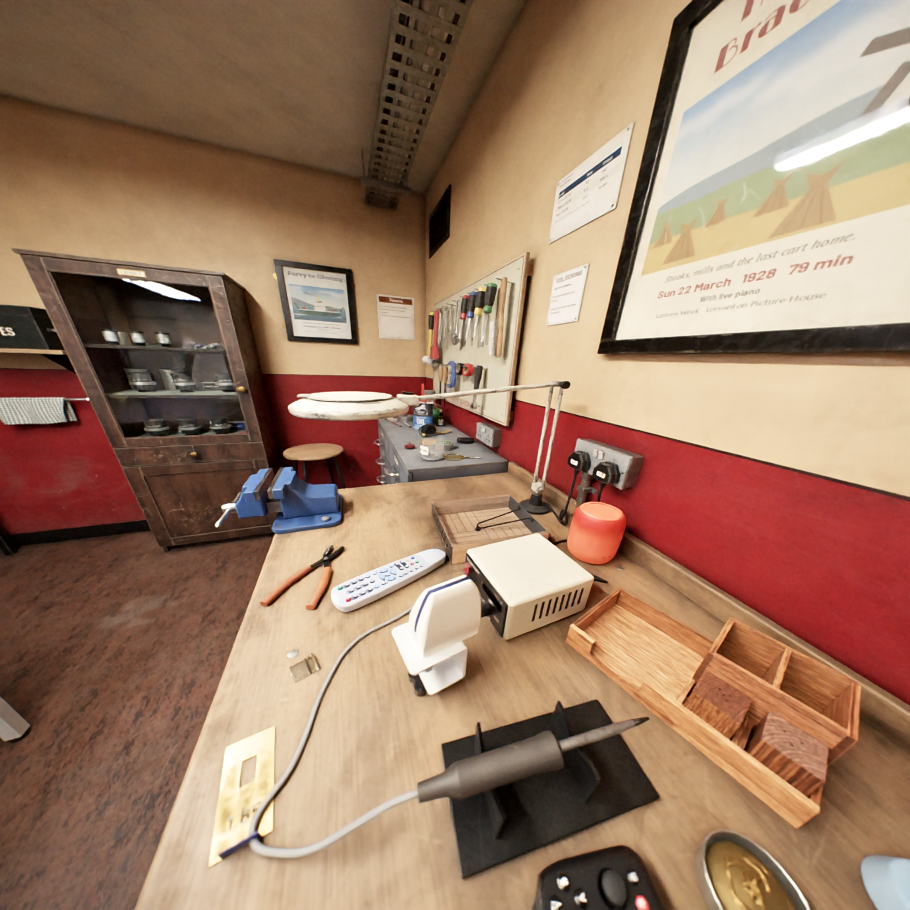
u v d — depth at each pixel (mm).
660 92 452
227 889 210
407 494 834
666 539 542
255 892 209
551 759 248
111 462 1635
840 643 353
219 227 1407
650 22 476
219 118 1148
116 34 855
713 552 471
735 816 254
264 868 219
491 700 334
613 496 644
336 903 206
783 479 385
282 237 1495
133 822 705
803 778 244
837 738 251
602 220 597
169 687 989
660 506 546
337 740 294
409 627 326
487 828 239
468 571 460
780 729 268
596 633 419
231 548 1700
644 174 487
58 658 1066
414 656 303
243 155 1340
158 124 1191
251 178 1377
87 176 1220
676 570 509
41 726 874
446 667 345
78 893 610
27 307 1164
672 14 447
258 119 1145
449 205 1308
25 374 1389
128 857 656
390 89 885
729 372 427
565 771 275
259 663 364
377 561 554
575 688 350
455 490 872
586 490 689
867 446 320
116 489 1693
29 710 911
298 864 222
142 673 1028
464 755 283
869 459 319
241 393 1442
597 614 435
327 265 1601
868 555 327
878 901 213
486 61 889
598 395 653
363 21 796
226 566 1556
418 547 601
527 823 243
